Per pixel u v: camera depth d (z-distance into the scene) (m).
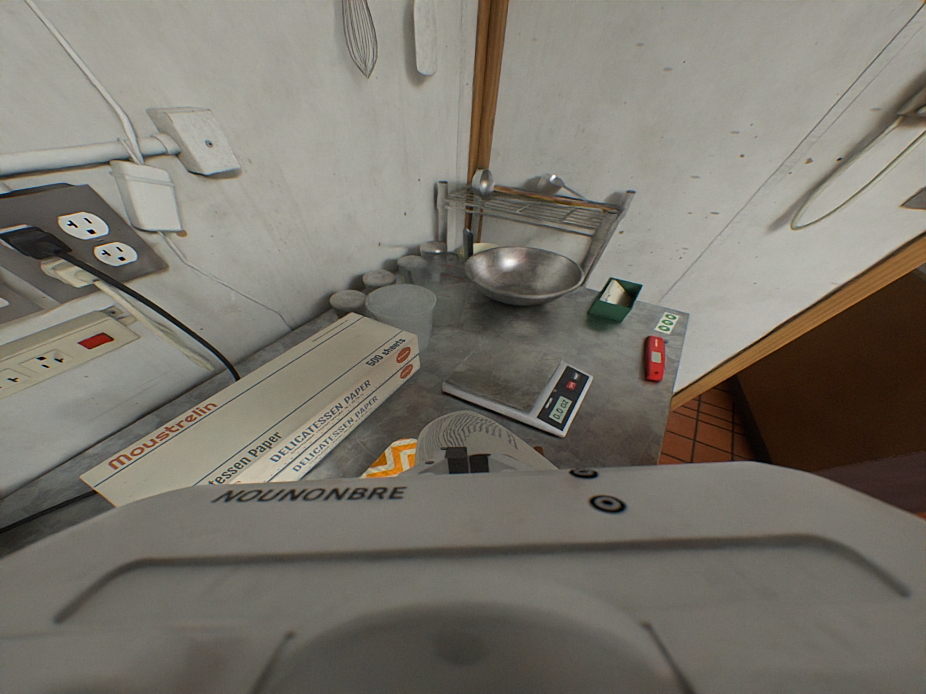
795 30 0.524
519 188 0.904
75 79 0.295
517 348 0.574
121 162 0.325
